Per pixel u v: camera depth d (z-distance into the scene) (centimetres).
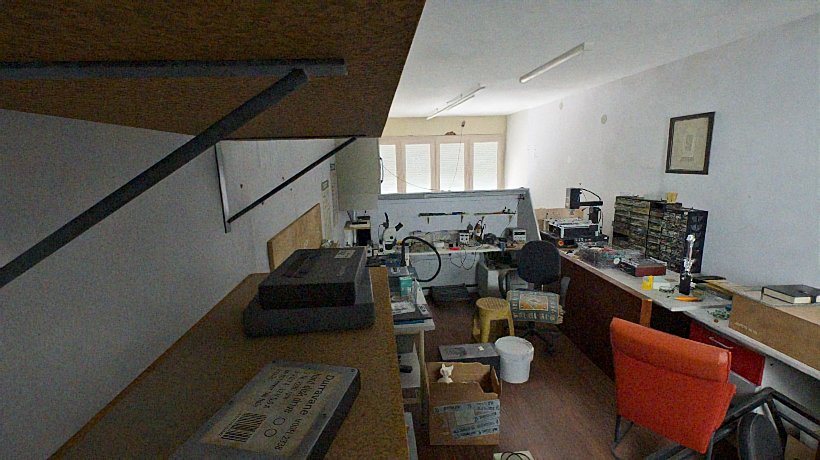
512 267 445.3
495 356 257.6
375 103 30.1
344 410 32.7
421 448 229.0
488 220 474.9
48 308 30.5
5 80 18.8
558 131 548.3
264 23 12.2
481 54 296.3
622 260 327.5
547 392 279.3
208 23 12.1
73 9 10.7
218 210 64.3
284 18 11.9
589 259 353.7
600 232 429.7
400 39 14.3
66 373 32.0
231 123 17.4
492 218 474.8
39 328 29.6
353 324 50.2
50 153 31.4
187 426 32.9
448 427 228.7
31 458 28.5
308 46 14.8
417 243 438.1
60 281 31.8
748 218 274.2
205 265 58.6
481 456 221.4
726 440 228.0
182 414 34.5
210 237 60.8
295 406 31.3
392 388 37.5
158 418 34.1
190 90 22.7
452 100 527.8
